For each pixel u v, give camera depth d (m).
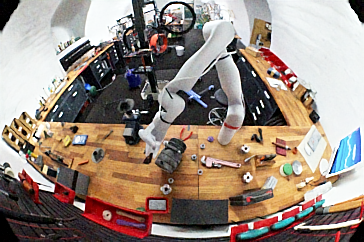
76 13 1.487
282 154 0.722
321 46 0.563
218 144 0.828
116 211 0.330
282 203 0.518
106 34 3.206
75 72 1.915
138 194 0.636
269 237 0.181
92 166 0.731
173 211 0.465
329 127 0.738
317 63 0.751
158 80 2.750
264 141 0.815
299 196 0.510
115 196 0.616
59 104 1.480
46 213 0.111
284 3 0.714
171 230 0.456
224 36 0.312
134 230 0.297
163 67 3.138
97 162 0.752
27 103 0.968
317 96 0.909
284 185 0.591
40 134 0.912
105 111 2.232
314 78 0.895
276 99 1.104
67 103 1.688
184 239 0.284
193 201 0.492
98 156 0.759
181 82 0.381
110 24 3.123
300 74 1.178
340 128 0.553
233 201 0.537
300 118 0.930
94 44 2.778
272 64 1.547
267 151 0.764
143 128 0.920
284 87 1.239
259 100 1.483
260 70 1.474
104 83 2.925
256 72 1.550
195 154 0.793
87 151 0.805
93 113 2.223
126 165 0.750
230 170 0.711
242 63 2.019
